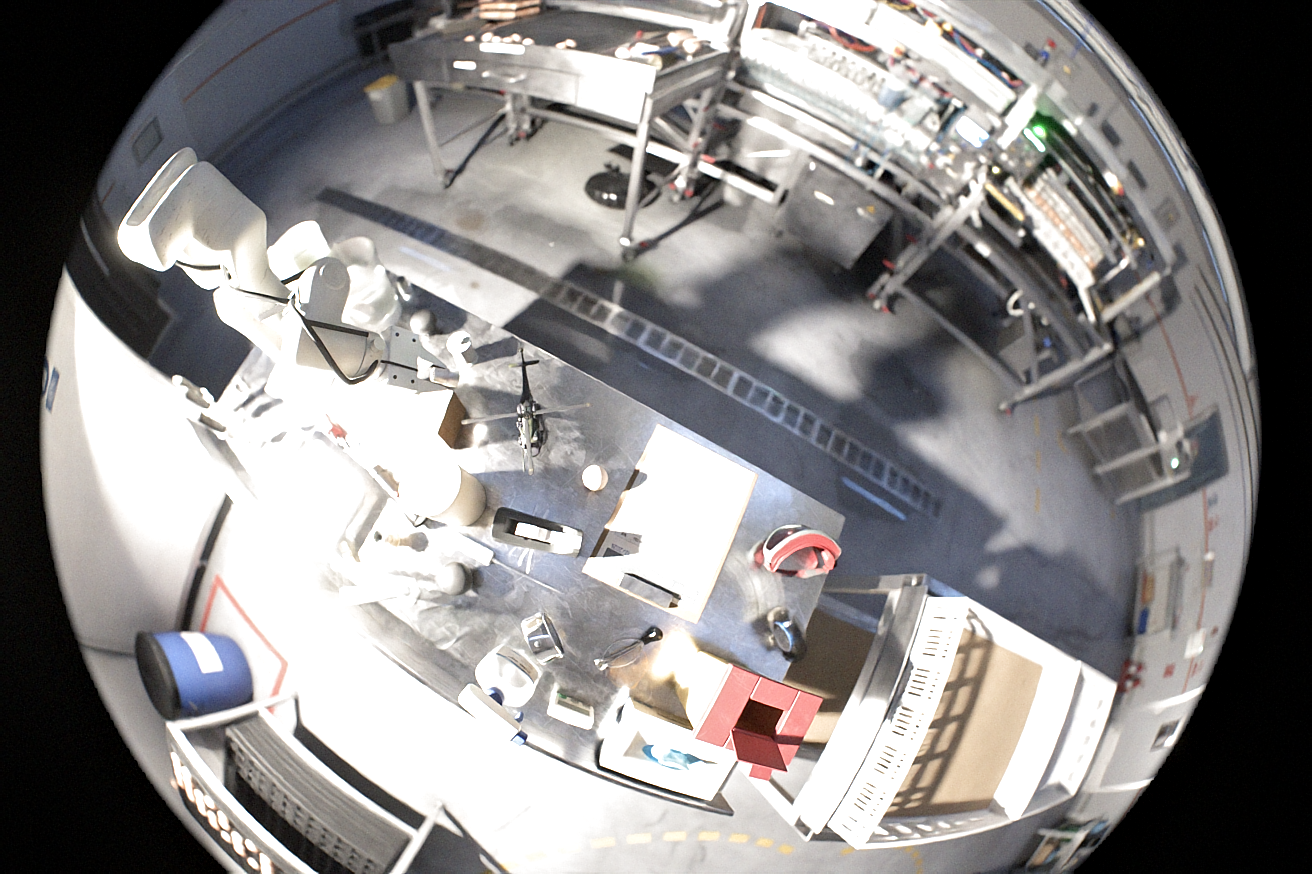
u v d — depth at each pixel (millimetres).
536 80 1125
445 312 769
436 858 835
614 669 592
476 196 2053
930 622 635
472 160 2188
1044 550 1895
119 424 427
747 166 2416
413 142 2222
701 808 452
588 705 550
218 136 1594
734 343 1937
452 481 531
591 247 2016
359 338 409
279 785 481
